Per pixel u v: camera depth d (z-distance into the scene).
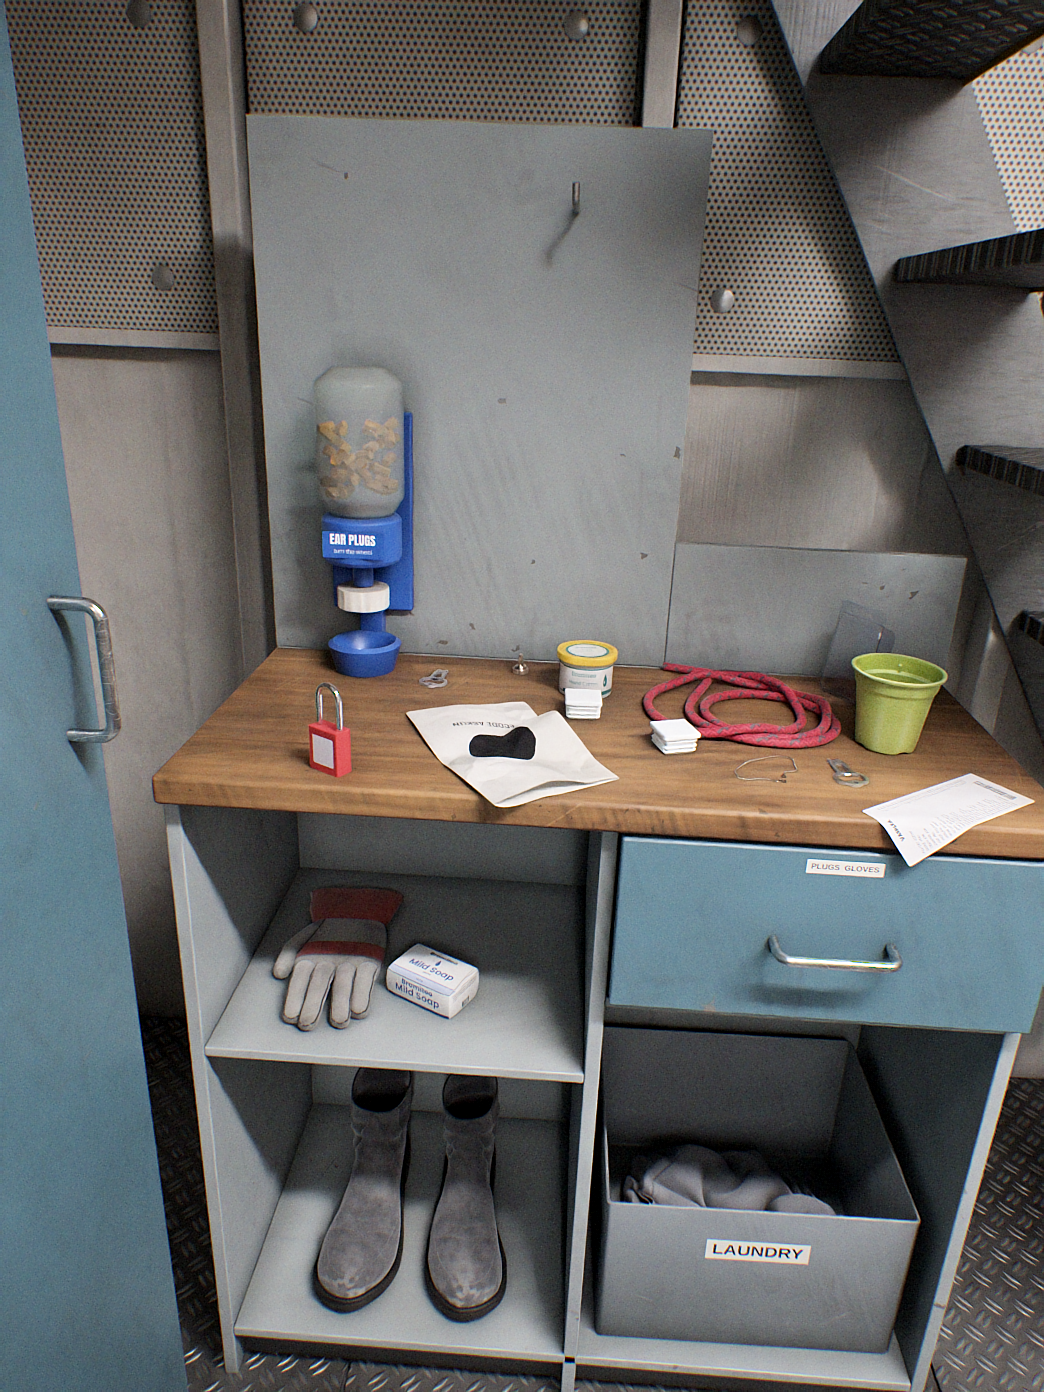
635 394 1.111
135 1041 0.845
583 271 1.068
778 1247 1.119
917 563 1.161
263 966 1.153
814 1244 1.115
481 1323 1.194
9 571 0.617
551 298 1.079
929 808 0.886
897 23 0.946
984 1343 1.282
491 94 1.220
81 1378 0.779
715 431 1.380
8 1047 0.647
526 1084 1.480
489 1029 1.066
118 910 0.797
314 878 1.337
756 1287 1.144
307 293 1.092
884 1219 1.100
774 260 1.269
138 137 1.261
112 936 0.789
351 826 1.336
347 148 1.038
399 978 1.100
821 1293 1.143
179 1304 1.289
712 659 1.219
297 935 1.172
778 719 1.078
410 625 1.226
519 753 0.960
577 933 1.240
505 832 1.325
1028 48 1.167
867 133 1.167
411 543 1.177
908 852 0.859
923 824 0.860
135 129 1.258
